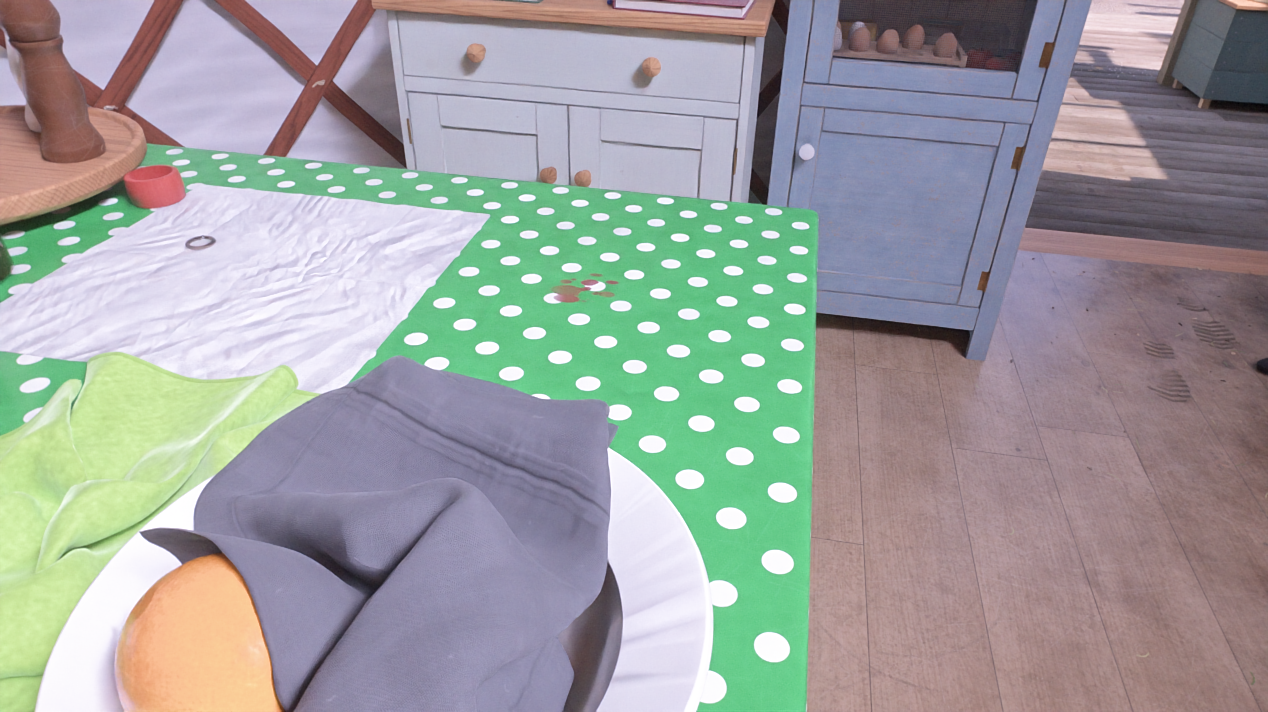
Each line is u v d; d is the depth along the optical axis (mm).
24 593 384
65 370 582
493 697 294
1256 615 1386
